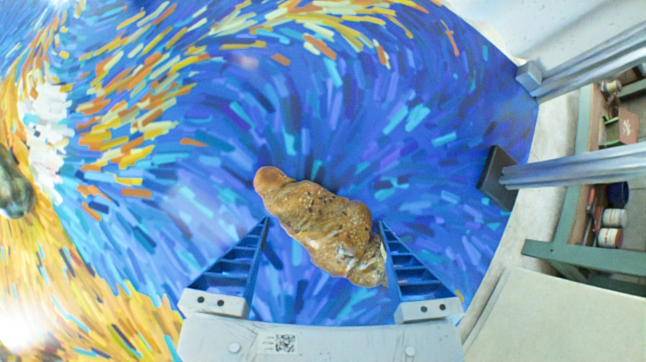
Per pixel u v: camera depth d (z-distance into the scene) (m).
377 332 0.111
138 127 0.212
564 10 0.174
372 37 0.253
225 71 0.229
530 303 0.753
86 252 0.190
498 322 0.845
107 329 0.184
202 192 0.216
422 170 0.245
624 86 1.054
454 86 0.261
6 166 0.151
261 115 0.230
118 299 0.191
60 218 0.188
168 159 0.214
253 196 0.222
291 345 0.103
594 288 0.519
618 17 0.131
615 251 0.561
